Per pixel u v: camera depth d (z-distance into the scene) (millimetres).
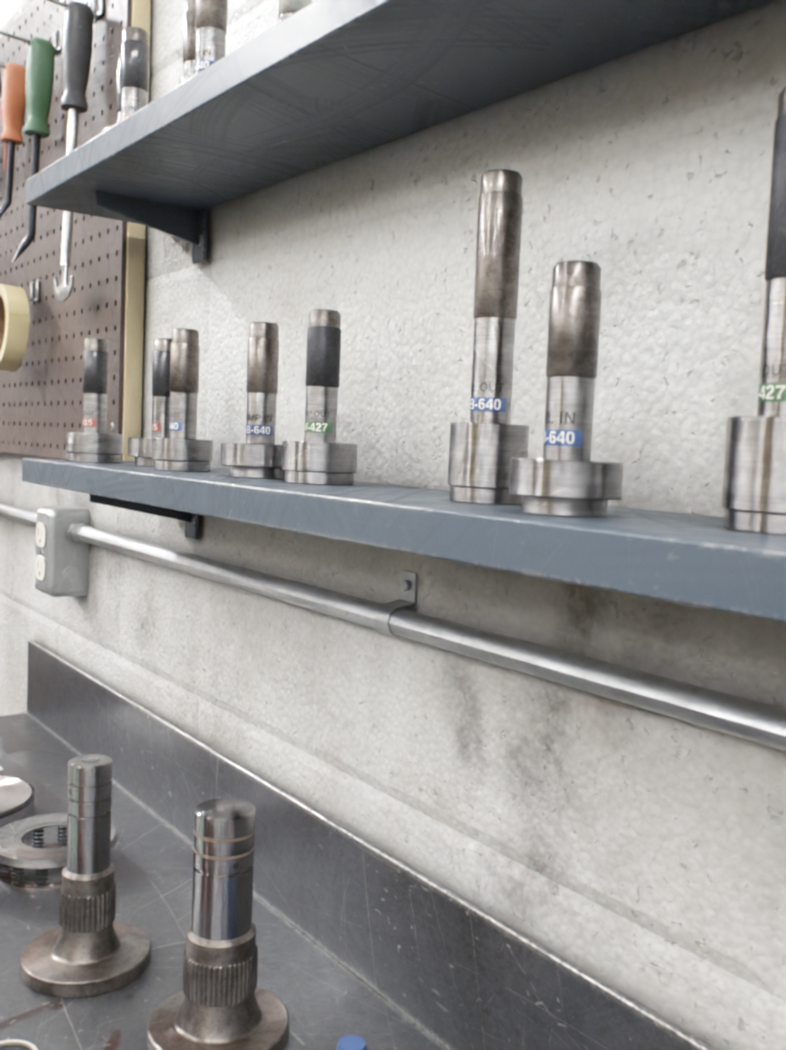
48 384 1205
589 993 537
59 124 1163
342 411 740
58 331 1173
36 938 729
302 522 530
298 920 781
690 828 494
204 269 923
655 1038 502
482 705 618
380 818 707
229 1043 611
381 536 473
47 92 1139
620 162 527
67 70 1033
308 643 783
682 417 496
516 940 582
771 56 454
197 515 923
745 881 470
